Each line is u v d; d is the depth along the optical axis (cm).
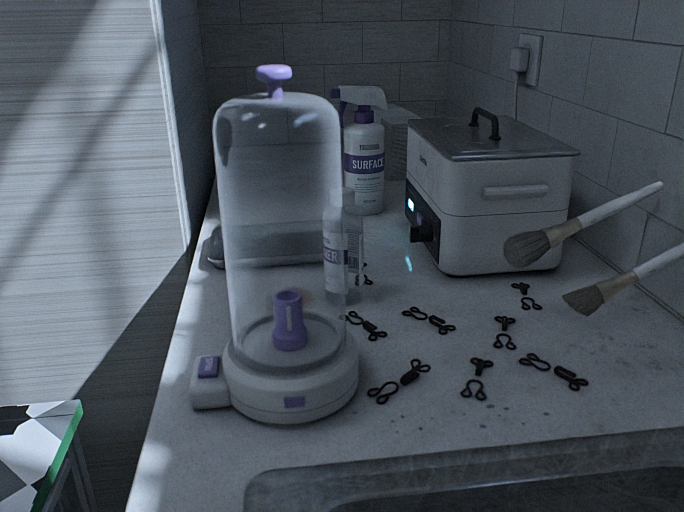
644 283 76.1
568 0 90.4
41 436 77.6
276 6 141.4
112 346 105.1
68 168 91.5
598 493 48.2
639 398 55.9
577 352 63.2
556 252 79.1
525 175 73.8
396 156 121.2
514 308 72.3
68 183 92.4
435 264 84.4
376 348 64.5
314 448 50.4
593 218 65.5
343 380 53.1
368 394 56.8
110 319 102.9
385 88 152.7
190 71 118.8
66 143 89.9
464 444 50.5
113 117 89.2
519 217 76.1
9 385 105.7
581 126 89.1
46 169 91.1
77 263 98.0
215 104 148.9
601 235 85.5
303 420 52.1
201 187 124.2
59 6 82.3
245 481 47.1
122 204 94.9
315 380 51.3
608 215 65.6
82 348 104.5
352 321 70.0
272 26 143.1
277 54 145.9
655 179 72.6
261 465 48.6
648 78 72.6
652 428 52.0
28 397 107.2
